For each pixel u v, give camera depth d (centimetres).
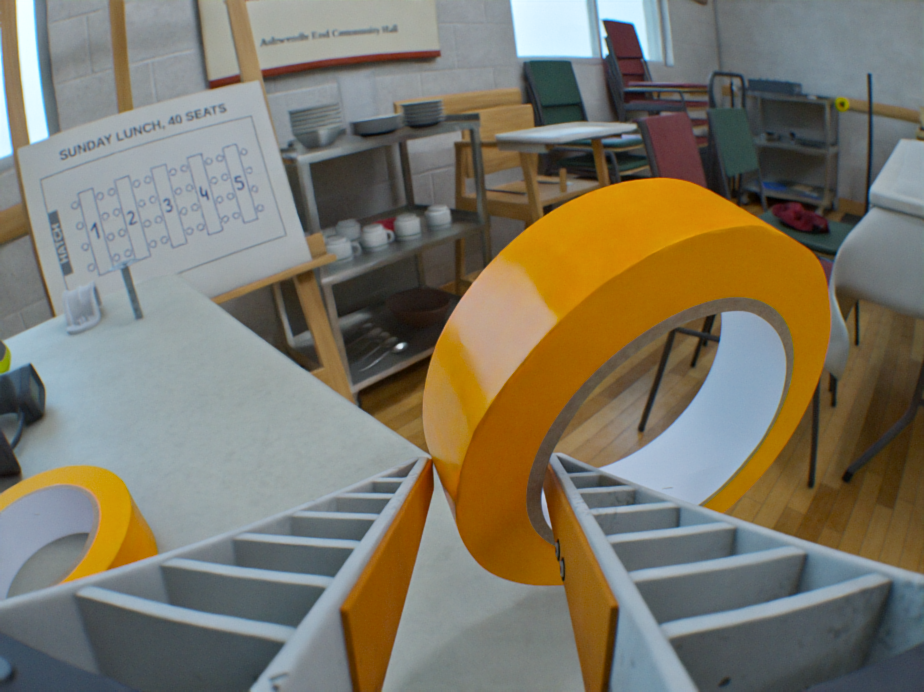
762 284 10.7
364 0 165.7
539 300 10.2
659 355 177.9
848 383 143.1
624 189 11.5
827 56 286.3
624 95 253.8
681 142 126.5
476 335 11.3
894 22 229.8
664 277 9.7
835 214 321.2
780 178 360.7
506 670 15.4
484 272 12.0
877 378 141.7
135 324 49.6
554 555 13.9
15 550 19.4
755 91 310.1
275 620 5.9
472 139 161.8
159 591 5.9
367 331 188.0
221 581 5.9
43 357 45.2
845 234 139.8
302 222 180.9
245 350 40.4
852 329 173.1
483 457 10.9
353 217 193.8
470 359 11.2
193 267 99.8
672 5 298.3
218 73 143.0
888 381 138.7
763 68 332.6
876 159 288.6
